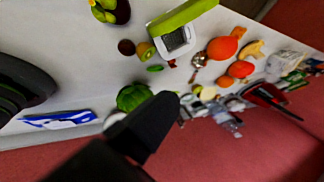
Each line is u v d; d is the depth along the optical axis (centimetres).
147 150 6.0
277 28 93.4
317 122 74.4
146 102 6.2
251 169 45.5
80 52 20.3
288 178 45.9
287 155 56.4
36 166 31.4
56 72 22.2
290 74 60.4
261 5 100.1
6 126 31.8
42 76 20.6
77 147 37.8
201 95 48.6
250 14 104.7
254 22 25.8
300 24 80.7
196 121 62.1
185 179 37.1
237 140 57.2
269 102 47.8
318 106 73.9
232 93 61.4
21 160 31.8
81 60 21.6
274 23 95.2
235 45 22.1
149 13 18.2
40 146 35.6
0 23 14.3
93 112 38.7
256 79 56.2
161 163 39.6
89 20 16.7
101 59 22.6
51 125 31.6
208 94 50.2
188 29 16.1
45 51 18.5
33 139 35.6
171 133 51.4
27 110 28.8
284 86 66.4
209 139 53.6
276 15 93.8
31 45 17.3
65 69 22.2
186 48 18.5
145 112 5.3
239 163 46.5
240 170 44.1
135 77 29.9
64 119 32.5
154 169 37.5
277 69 41.7
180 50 18.5
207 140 52.8
